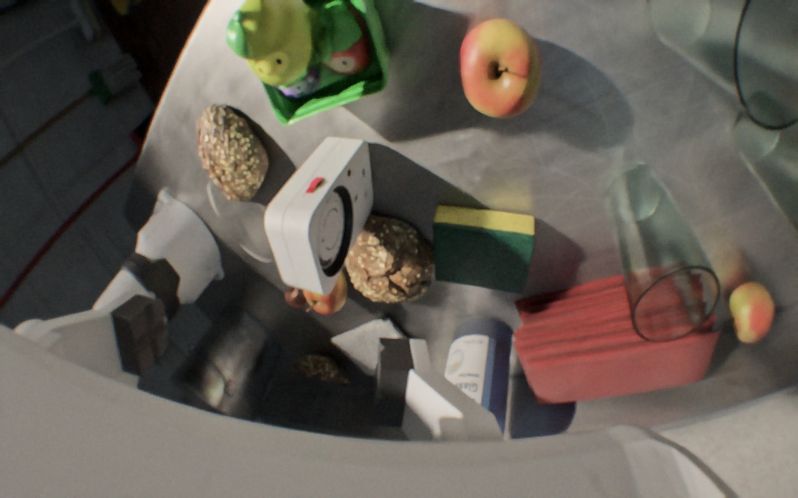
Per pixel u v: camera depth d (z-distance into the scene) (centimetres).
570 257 30.7
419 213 33.4
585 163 24.6
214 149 31.1
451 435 5.7
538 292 34.9
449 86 24.6
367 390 63.2
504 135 25.7
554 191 27.1
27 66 70.8
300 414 69.4
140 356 7.3
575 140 23.7
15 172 68.5
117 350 6.9
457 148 27.8
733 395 23.3
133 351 7.1
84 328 5.9
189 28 117.9
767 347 22.5
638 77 18.9
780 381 19.2
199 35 27.2
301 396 74.0
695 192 21.7
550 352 30.3
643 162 22.4
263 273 50.3
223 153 31.3
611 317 27.8
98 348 6.3
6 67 61.0
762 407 20.8
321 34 19.4
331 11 19.0
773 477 15.5
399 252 34.0
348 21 18.7
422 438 7.4
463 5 20.5
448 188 30.6
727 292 25.6
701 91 17.1
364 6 18.0
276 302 54.8
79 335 5.7
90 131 101.9
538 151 25.5
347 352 54.8
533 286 34.6
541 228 29.9
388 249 34.0
